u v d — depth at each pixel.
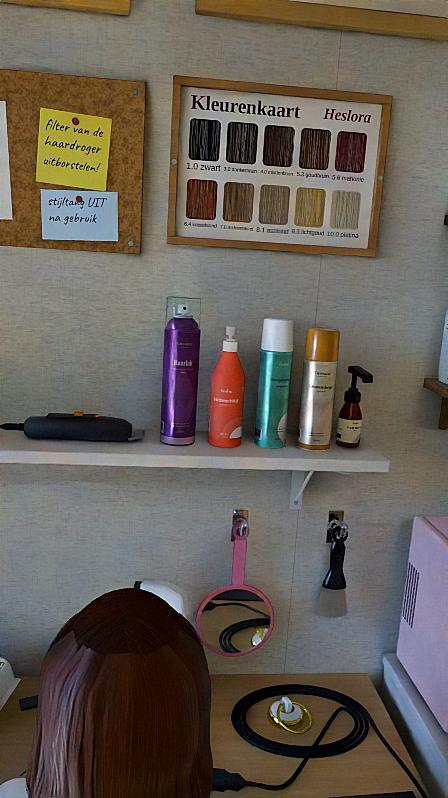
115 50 0.914
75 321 0.989
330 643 1.155
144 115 0.925
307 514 1.097
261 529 1.094
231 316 1.011
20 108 0.906
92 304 0.986
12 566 1.063
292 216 0.982
